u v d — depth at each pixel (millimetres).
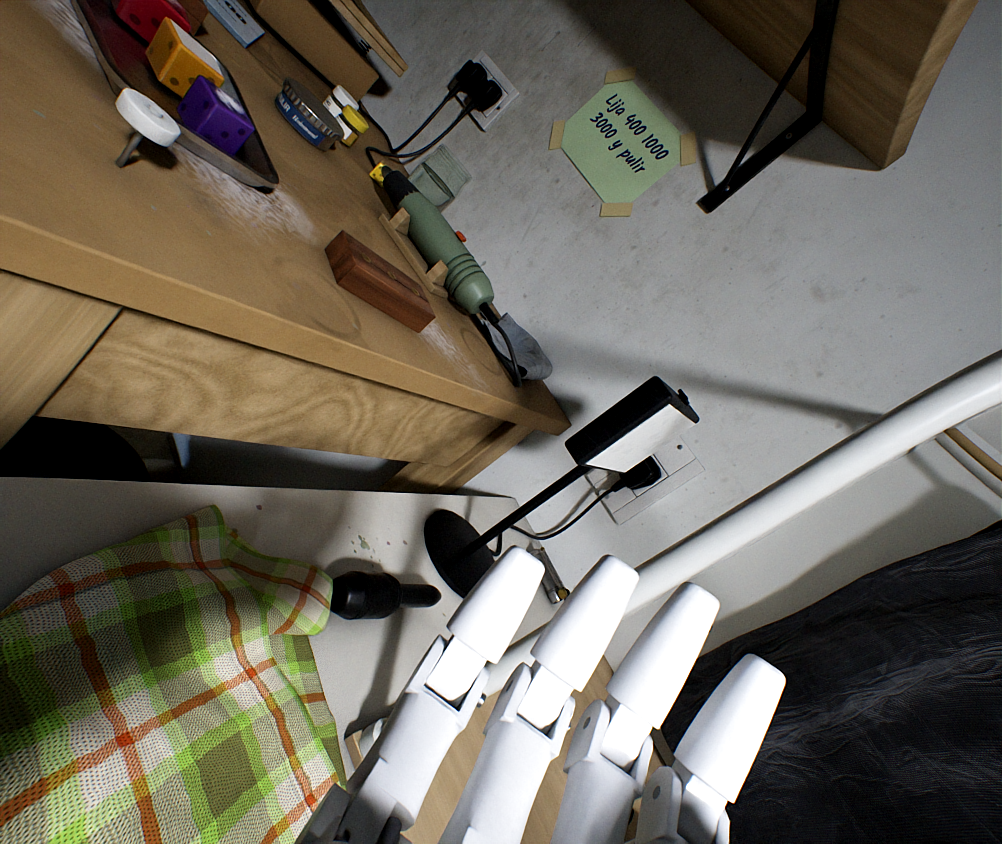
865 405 572
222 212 347
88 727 228
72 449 724
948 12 435
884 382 566
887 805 466
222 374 384
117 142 306
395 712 113
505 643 123
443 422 606
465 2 910
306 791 288
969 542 461
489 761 112
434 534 525
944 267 557
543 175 796
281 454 986
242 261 329
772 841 484
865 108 546
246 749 274
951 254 556
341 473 912
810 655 484
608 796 115
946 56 478
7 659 226
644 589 260
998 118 562
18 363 291
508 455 765
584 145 768
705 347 656
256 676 302
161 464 1072
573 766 123
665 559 258
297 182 484
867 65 510
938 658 445
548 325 761
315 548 406
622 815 114
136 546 287
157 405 378
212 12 598
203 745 258
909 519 518
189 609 289
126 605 264
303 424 481
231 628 302
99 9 391
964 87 577
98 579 261
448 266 593
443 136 862
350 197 579
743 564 580
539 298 773
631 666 130
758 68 668
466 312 656
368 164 734
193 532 321
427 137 913
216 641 296
